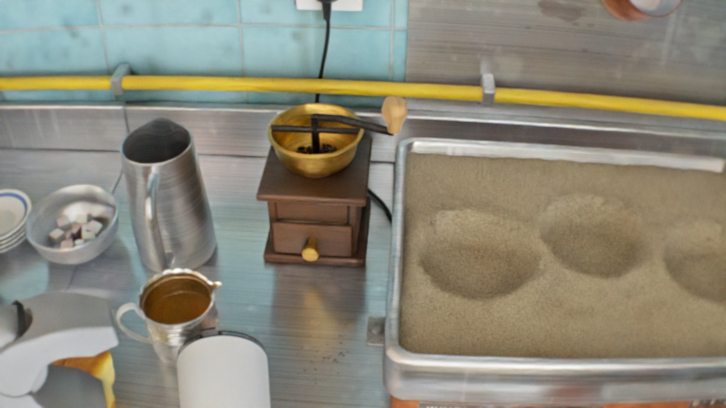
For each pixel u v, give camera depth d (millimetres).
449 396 601
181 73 986
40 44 966
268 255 871
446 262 716
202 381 640
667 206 742
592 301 641
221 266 872
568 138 982
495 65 939
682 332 606
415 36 922
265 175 839
